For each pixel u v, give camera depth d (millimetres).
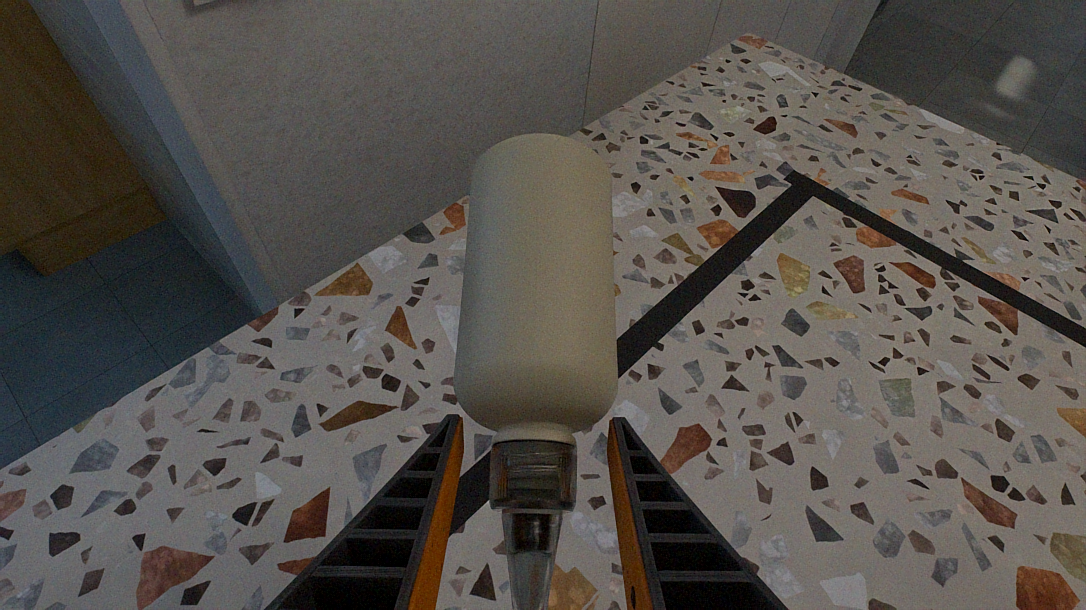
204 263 1631
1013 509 456
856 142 780
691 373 520
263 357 501
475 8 721
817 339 555
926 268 629
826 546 428
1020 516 453
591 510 434
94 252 1626
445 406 482
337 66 622
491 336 160
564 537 420
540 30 839
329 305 542
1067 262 651
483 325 163
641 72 1144
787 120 804
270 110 593
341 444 455
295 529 411
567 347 156
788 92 854
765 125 791
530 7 795
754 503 446
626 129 762
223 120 561
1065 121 2473
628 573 132
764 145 760
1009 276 630
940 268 631
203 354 499
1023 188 738
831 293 595
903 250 645
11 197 1392
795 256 627
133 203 1630
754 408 501
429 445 158
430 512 131
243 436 453
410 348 517
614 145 737
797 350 545
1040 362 555
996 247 660
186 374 485
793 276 607
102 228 1605
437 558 133
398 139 753
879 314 581
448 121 805
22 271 1569
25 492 414
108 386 1365
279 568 394
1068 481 475
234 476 432
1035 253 658
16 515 403
